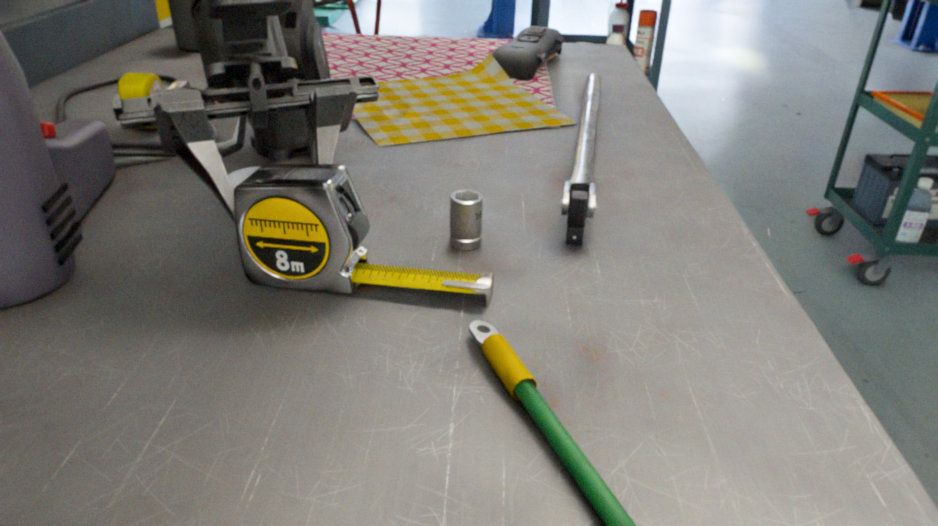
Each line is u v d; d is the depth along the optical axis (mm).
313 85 495
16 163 399
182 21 978
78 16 917
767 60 4955
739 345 413
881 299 2187
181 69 921
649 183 624
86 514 296
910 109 2134
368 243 512
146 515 296
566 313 438
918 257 2435
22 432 337
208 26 464
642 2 7017
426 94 841
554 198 591
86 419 346
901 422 1697
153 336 406
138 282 458
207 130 443
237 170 597
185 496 305
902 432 1666
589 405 363
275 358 391
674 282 474
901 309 2140
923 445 1630
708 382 382
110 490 307
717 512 305
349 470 320
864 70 2308
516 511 302
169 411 352
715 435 346
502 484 315
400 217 552
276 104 480
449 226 540
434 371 384
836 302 2165
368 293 453
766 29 5938
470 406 360
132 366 382
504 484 315
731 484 319
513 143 706
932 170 2257
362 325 421
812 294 2203
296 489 310
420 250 505
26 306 430
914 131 2026
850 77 4586
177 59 966
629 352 404
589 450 335
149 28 1103
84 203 530
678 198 597
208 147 446
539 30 992
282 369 383
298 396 364
